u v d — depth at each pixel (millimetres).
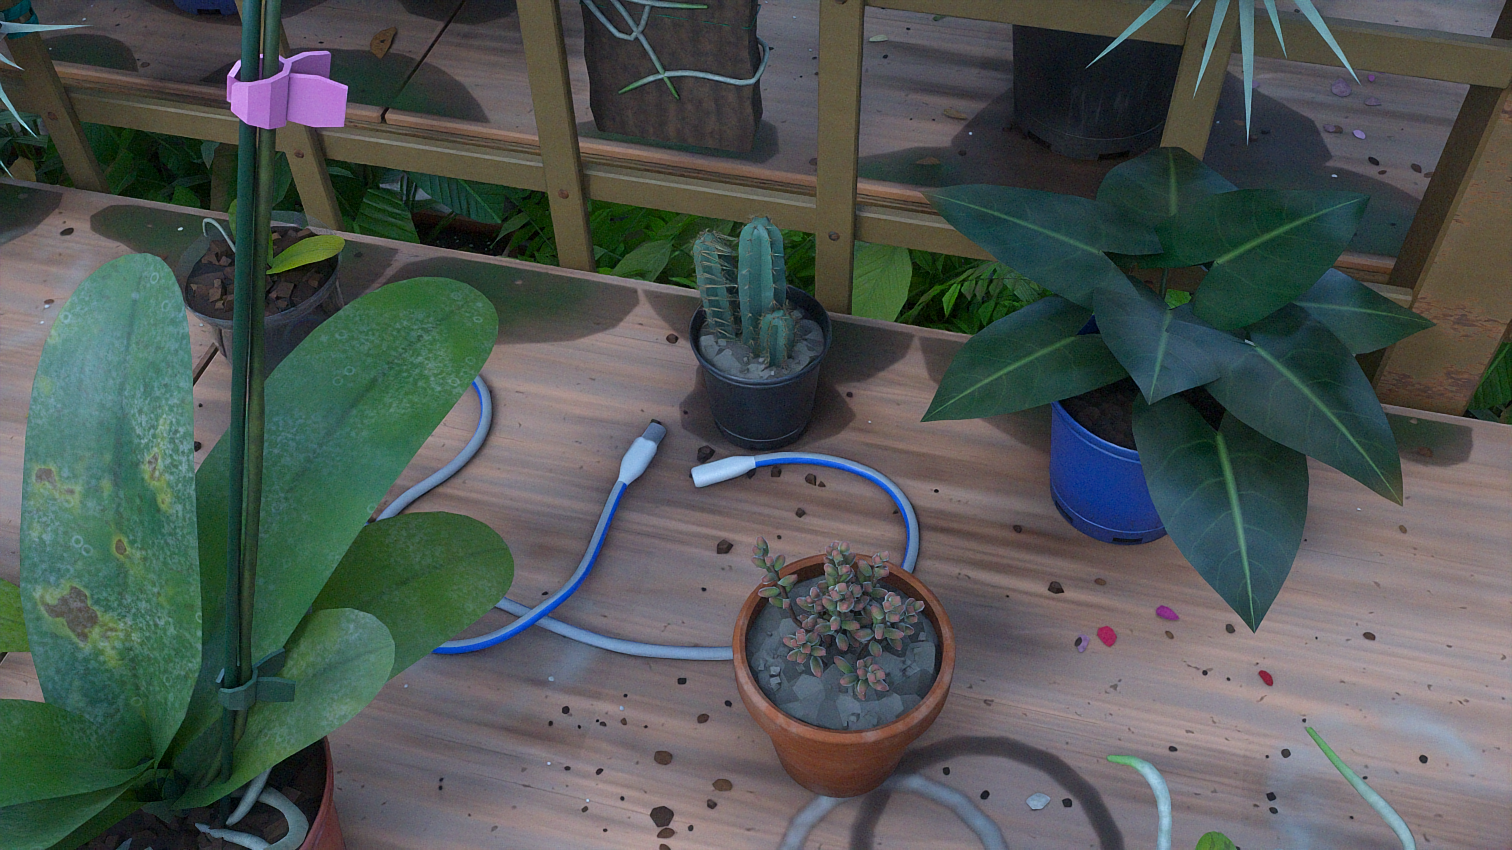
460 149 918
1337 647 727
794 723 600
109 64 1091
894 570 653
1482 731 694
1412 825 662
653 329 889
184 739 533
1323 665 720
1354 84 1051
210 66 1088
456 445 828
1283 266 665
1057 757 689
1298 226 680
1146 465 634
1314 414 622
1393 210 955
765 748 694
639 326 891
